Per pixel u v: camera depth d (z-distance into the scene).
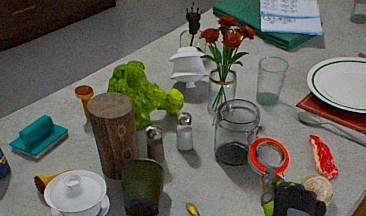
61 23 2.801
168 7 3.130
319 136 0.918
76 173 0.714
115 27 2.872
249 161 0.762
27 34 2.645
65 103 0.964
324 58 1.158
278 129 0.932
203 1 3.229
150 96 0.877
